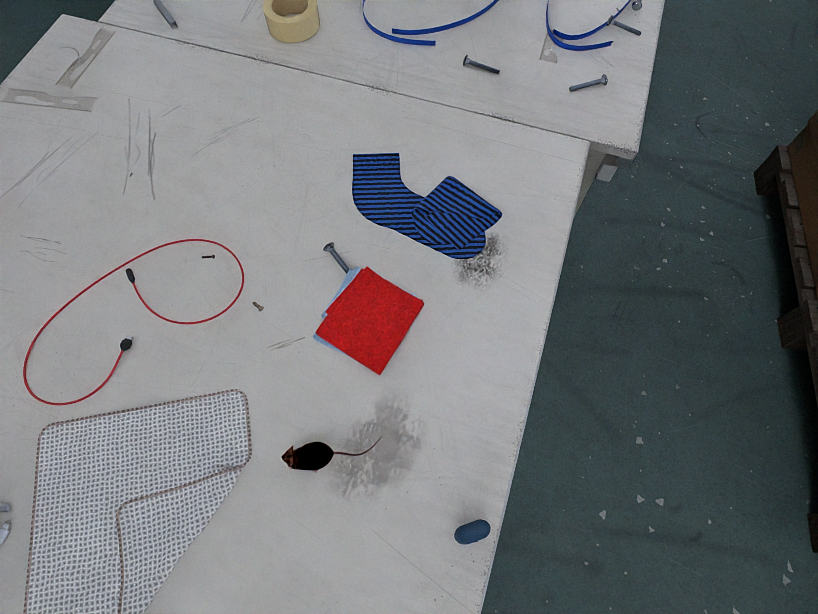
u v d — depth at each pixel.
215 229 0.943
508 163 1.004
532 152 1.015
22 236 0.937
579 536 1.395
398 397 0.817
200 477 0.765
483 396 0.818
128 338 0.845
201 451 0.781
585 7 1.187
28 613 0.693
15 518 0.744
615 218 1.807
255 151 1.016
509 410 0.809
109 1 2.268
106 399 0.815
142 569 0.711
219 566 0.720
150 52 1.128
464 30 1.155
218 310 0.878
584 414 1.529
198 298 0.887
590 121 1.047
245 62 1.115
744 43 2.163
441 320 0.870
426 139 1.028
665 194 1.849
